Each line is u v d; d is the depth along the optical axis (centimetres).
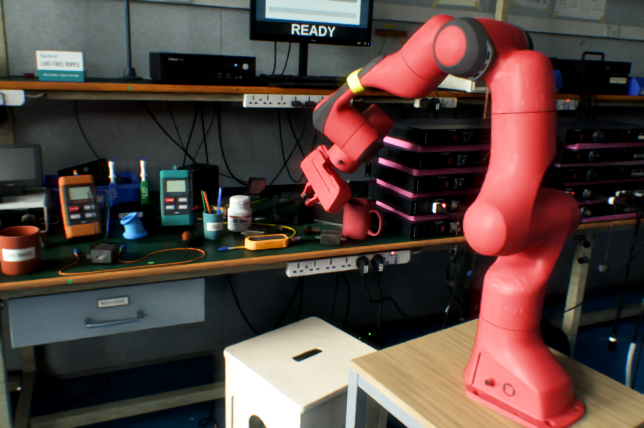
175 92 157.9
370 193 168.9
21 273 116.7
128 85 150.2
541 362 99.0
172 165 196.5
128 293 126.7
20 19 167.8
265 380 127.6
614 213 166.0
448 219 157.3
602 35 258.4
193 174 171.1
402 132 153.4
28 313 119.1
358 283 240.5
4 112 161.8
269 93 166.3
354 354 140.5
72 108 179.4
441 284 259.2
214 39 191.6
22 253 115.7
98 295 124.1
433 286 257.6
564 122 184.7
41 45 171.6
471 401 101.9
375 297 246.0
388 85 116.1
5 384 125.6
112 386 197.0
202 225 155.7
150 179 194.7
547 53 250.5
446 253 255.9
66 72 148.9
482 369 103.3
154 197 182.8
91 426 175.7
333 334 150.2
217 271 133.7
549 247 98.9
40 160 147.8
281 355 138.4
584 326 260.3
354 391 113.7
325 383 127.4
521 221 92.0
